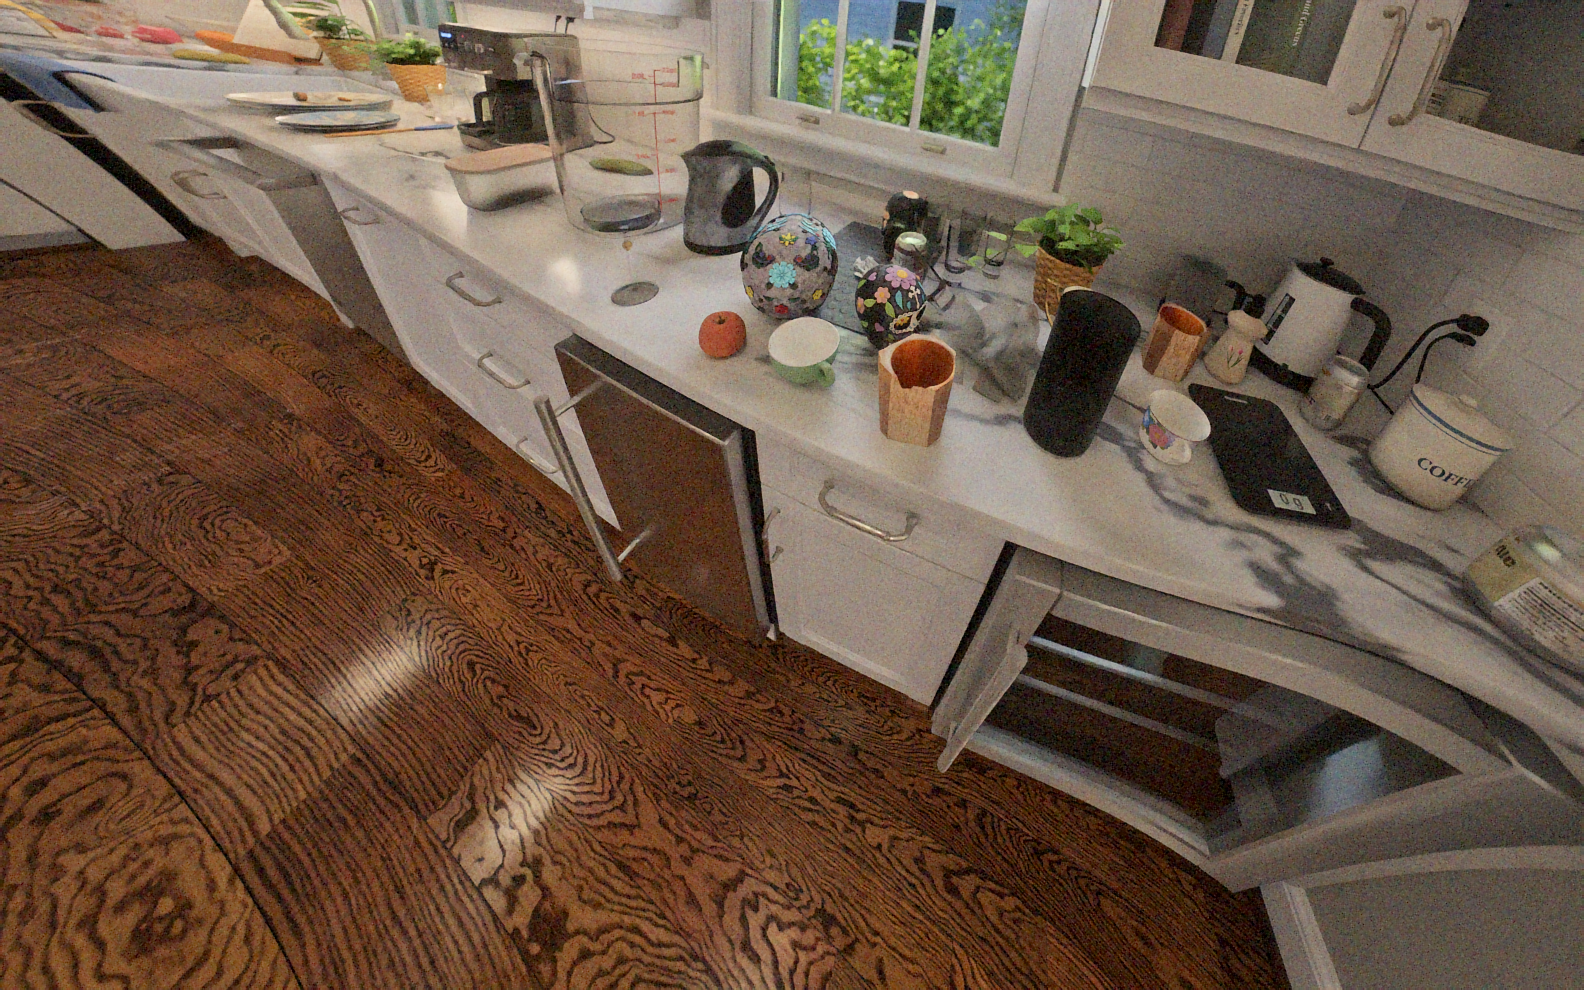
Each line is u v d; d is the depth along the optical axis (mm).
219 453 862
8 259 1315
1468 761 305
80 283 1246
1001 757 588
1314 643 346
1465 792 317
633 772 573
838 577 596
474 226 655
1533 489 400
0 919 514
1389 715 316
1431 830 345
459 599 710
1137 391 601
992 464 448
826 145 994
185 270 1329
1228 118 516
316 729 579
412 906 490
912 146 1026
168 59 1224
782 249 556
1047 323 738
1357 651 341
